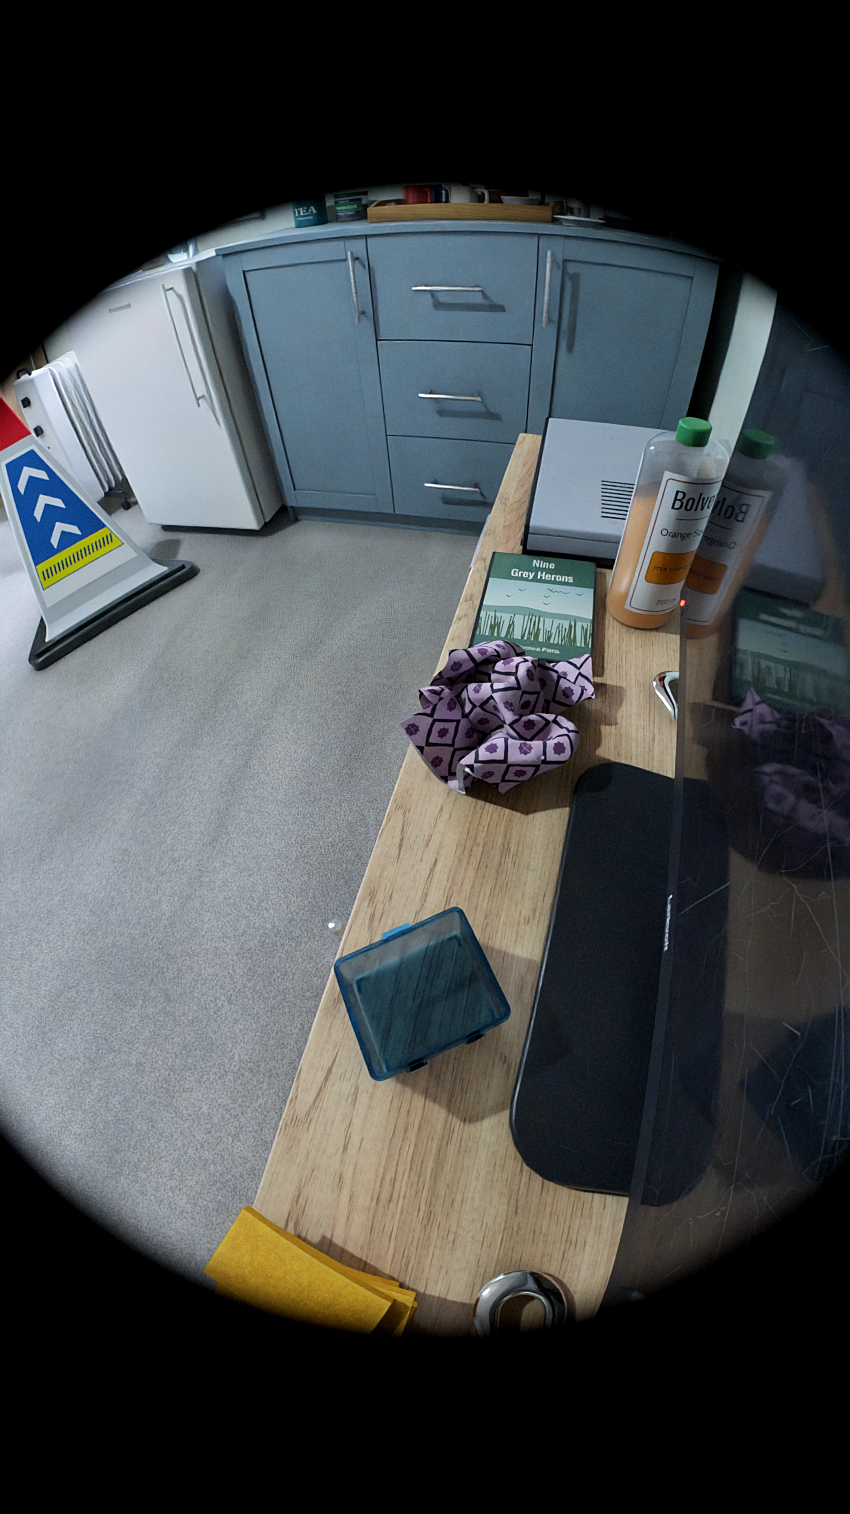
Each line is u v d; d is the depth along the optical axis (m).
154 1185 0.695
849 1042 0.120
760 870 0.205
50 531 1.271
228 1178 0.707
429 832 0.438
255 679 1.313
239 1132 0.747
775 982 0.170
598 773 0.449
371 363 1.250
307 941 0.926
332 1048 0.344
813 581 0.207
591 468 0.697
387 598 1.482
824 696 0.182
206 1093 0.780
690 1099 0.208
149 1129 0.745
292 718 1.233
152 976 0.892
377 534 1.680
